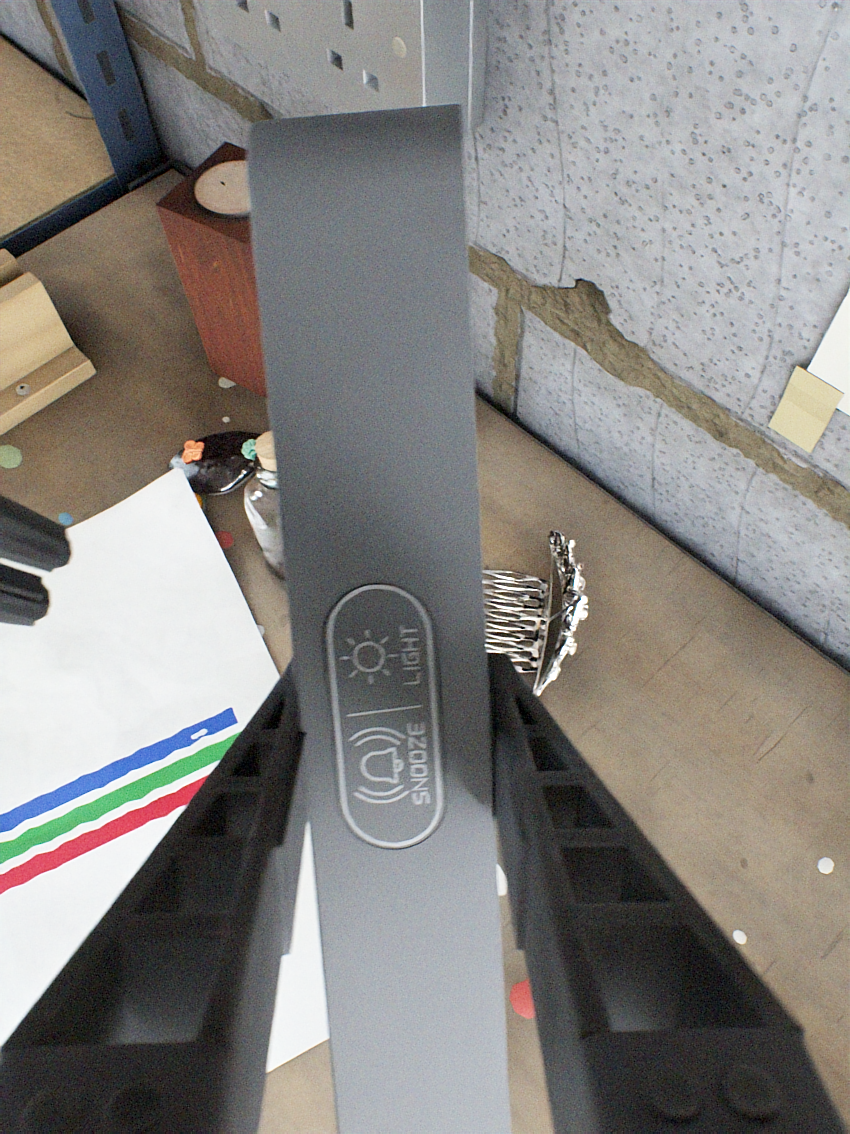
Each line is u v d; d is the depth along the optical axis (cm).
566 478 47.5
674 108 30.3
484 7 33.2
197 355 52.7
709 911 36.7
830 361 31.9
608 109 32.3
